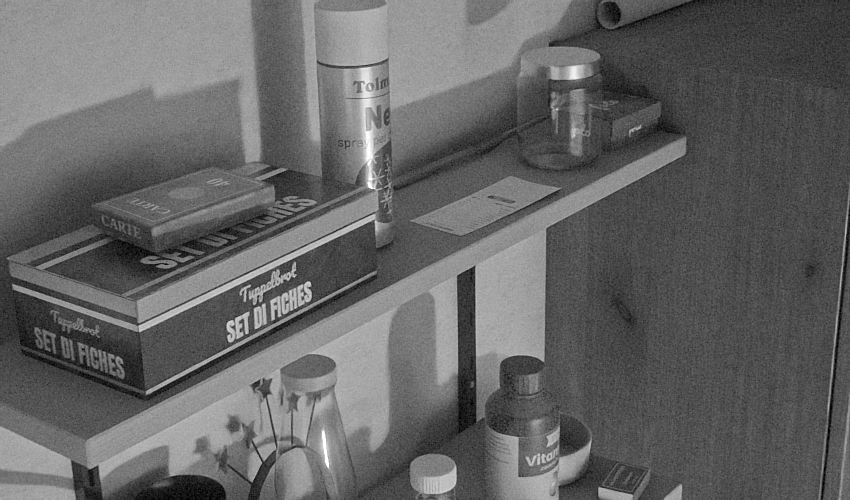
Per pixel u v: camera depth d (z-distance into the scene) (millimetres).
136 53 1040
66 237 974
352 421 1351
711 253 1433
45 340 948
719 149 1391
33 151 986
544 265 1572
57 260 935
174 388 918
